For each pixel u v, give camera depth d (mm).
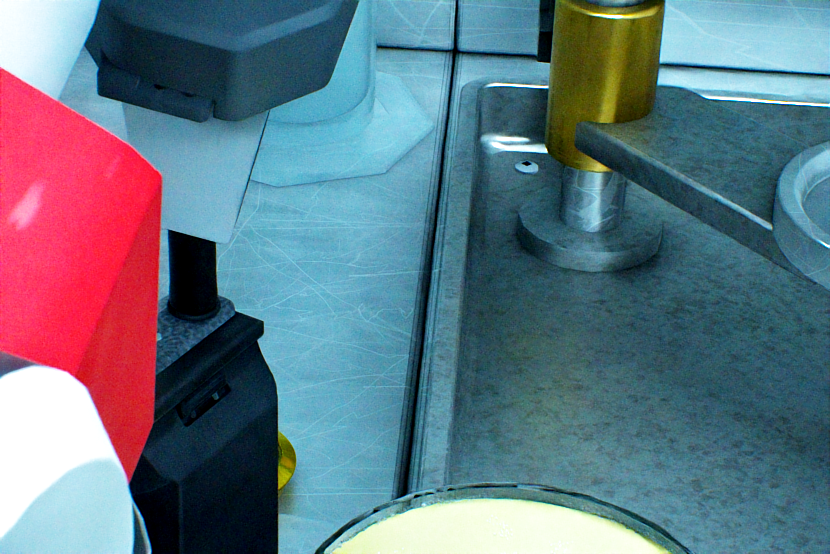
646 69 728
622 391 691
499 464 654
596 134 730
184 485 515
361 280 760
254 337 539
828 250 631
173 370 517
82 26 208
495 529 414
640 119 738
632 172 721
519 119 837
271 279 759
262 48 381
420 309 746
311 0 385
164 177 439
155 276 195
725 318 733
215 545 539
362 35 935
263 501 556
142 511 520
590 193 758
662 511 635
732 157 715
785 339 723
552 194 791
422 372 711
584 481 647
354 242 784
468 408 679
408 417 687
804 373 704
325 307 743
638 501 639
